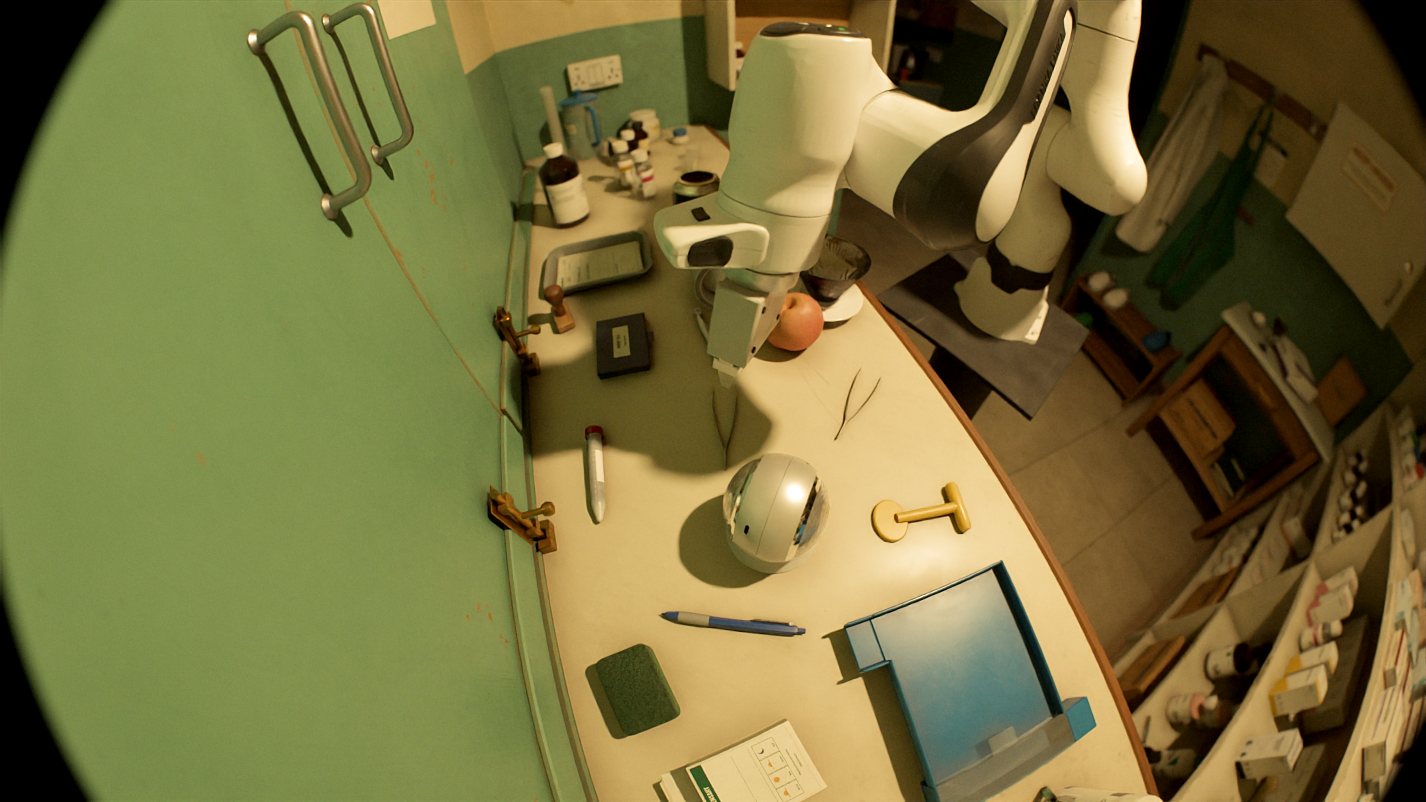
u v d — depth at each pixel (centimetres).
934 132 22.0
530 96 92.7
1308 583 33.8
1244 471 105.1
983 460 46.8
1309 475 66.5
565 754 26.9
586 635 36.7
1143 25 145.8
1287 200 60.2
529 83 89.6
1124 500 132.4
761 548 34.4
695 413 51.6
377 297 22.6
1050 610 35.8
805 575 40.1
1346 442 48.3
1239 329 84.2
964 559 40.1
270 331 12.3
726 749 30.2
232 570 7.9
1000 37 161.2
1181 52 73.7
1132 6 19.5
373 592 15.9
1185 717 45.9
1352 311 43.5
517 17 73.0
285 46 9.5
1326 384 58.7
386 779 10.5
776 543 33.8
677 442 49.3
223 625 6.6
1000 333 65.3
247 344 10.8
